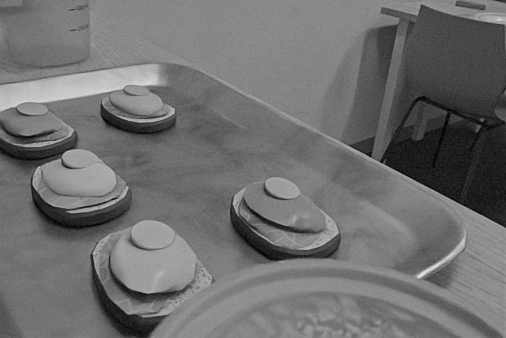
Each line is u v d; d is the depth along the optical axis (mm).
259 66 1861
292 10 1843
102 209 331
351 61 2170
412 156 2532
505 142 2756
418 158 2517
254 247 323
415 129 2636
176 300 262
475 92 1713
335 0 1955
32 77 584
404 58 2109
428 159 2513
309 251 306
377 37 2208
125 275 263
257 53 1829
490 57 1627
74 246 313
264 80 1907
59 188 335
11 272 289
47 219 336
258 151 443
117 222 338
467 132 2846
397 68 2123
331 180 404
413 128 2713
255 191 344
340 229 346
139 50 706
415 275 278
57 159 408
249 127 481
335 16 1992
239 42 1757
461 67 1715
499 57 1609
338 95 2215
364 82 2289
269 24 1805
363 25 2117
